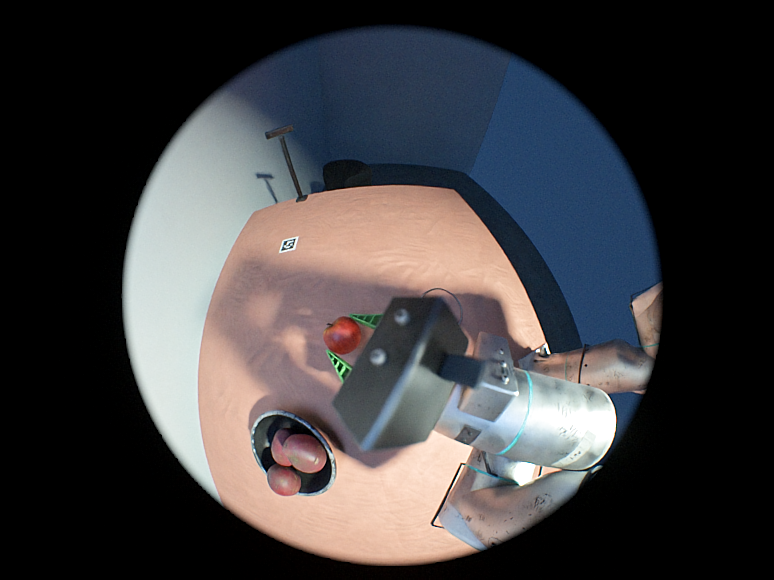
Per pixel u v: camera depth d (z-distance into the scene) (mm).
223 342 288
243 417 207
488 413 75
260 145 529
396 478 192
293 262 435
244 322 329
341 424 251
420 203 633
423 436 52
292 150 986
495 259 504
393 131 2294
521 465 67
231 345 290
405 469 206
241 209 552
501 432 70
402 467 208
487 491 58
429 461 216
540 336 368
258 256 443
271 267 422
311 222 532
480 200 2465
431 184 2533
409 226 541
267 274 409
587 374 132
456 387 105
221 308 335
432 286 425
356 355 328
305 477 154
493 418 73
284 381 278
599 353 121
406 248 485
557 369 218
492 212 2284
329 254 456
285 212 573
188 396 166
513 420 70
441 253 487
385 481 187
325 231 506
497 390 72
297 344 324
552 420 53
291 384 278
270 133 272
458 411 94
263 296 373
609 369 84
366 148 2613
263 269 417
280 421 214
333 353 223
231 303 349
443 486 176
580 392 55
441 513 60
